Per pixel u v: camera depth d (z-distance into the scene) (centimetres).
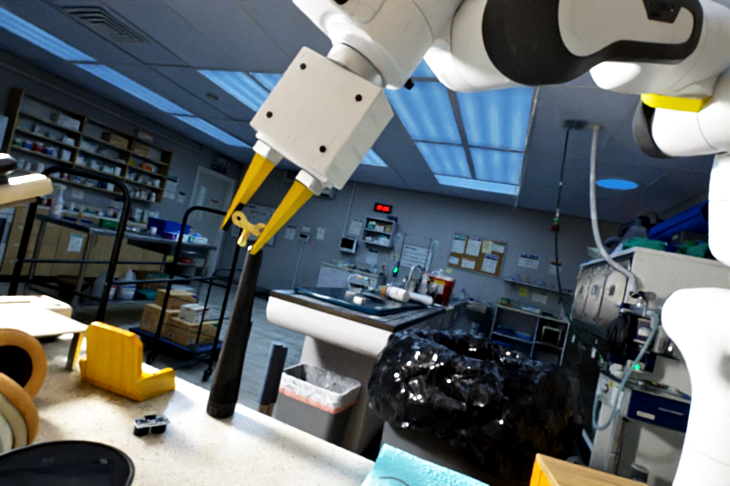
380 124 36.0
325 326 172.9
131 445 42.4
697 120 51.4
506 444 103.3
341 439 202.2
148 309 326.4
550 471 71.5
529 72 31.3
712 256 264.1
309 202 770.8
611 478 74.6
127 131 585.3
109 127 546.0
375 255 713.4
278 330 499.5
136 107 561.8
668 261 259.9
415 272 685.3
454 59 37.8
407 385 114.7
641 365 245.7
